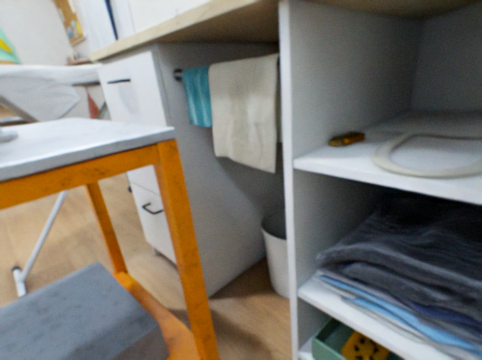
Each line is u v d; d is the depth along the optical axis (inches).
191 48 28.79
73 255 52.82
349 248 20.11
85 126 19.24
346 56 20.78
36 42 108.70
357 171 16.03
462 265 19.49
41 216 71.47
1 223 69.73
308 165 18.37
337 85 20.84
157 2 63.55
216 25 21.09
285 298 37.93
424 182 13.68
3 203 10.54
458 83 29.19
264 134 21.78
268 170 22.89
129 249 53.01
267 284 40.71
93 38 96.87
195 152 32.03
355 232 25.82
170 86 28.14
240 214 40.03
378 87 25.88
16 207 79.09
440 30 28.89
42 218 70.23
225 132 25.27
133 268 47.34
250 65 20.48
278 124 21.49
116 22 81.47
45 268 49.62
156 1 63.69
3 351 20.44
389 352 25.99
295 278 23.32
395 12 23.23
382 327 19.75
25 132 19.39
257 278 42.07
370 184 30.14
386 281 18.64
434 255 20.86
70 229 63.11
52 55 112.52
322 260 21.04
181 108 29.53
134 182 42.42
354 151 19.45
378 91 26.08
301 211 21.53
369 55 23.25
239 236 41.00
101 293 24.57
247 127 23.14
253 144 23.16
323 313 29.25
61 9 107.67
